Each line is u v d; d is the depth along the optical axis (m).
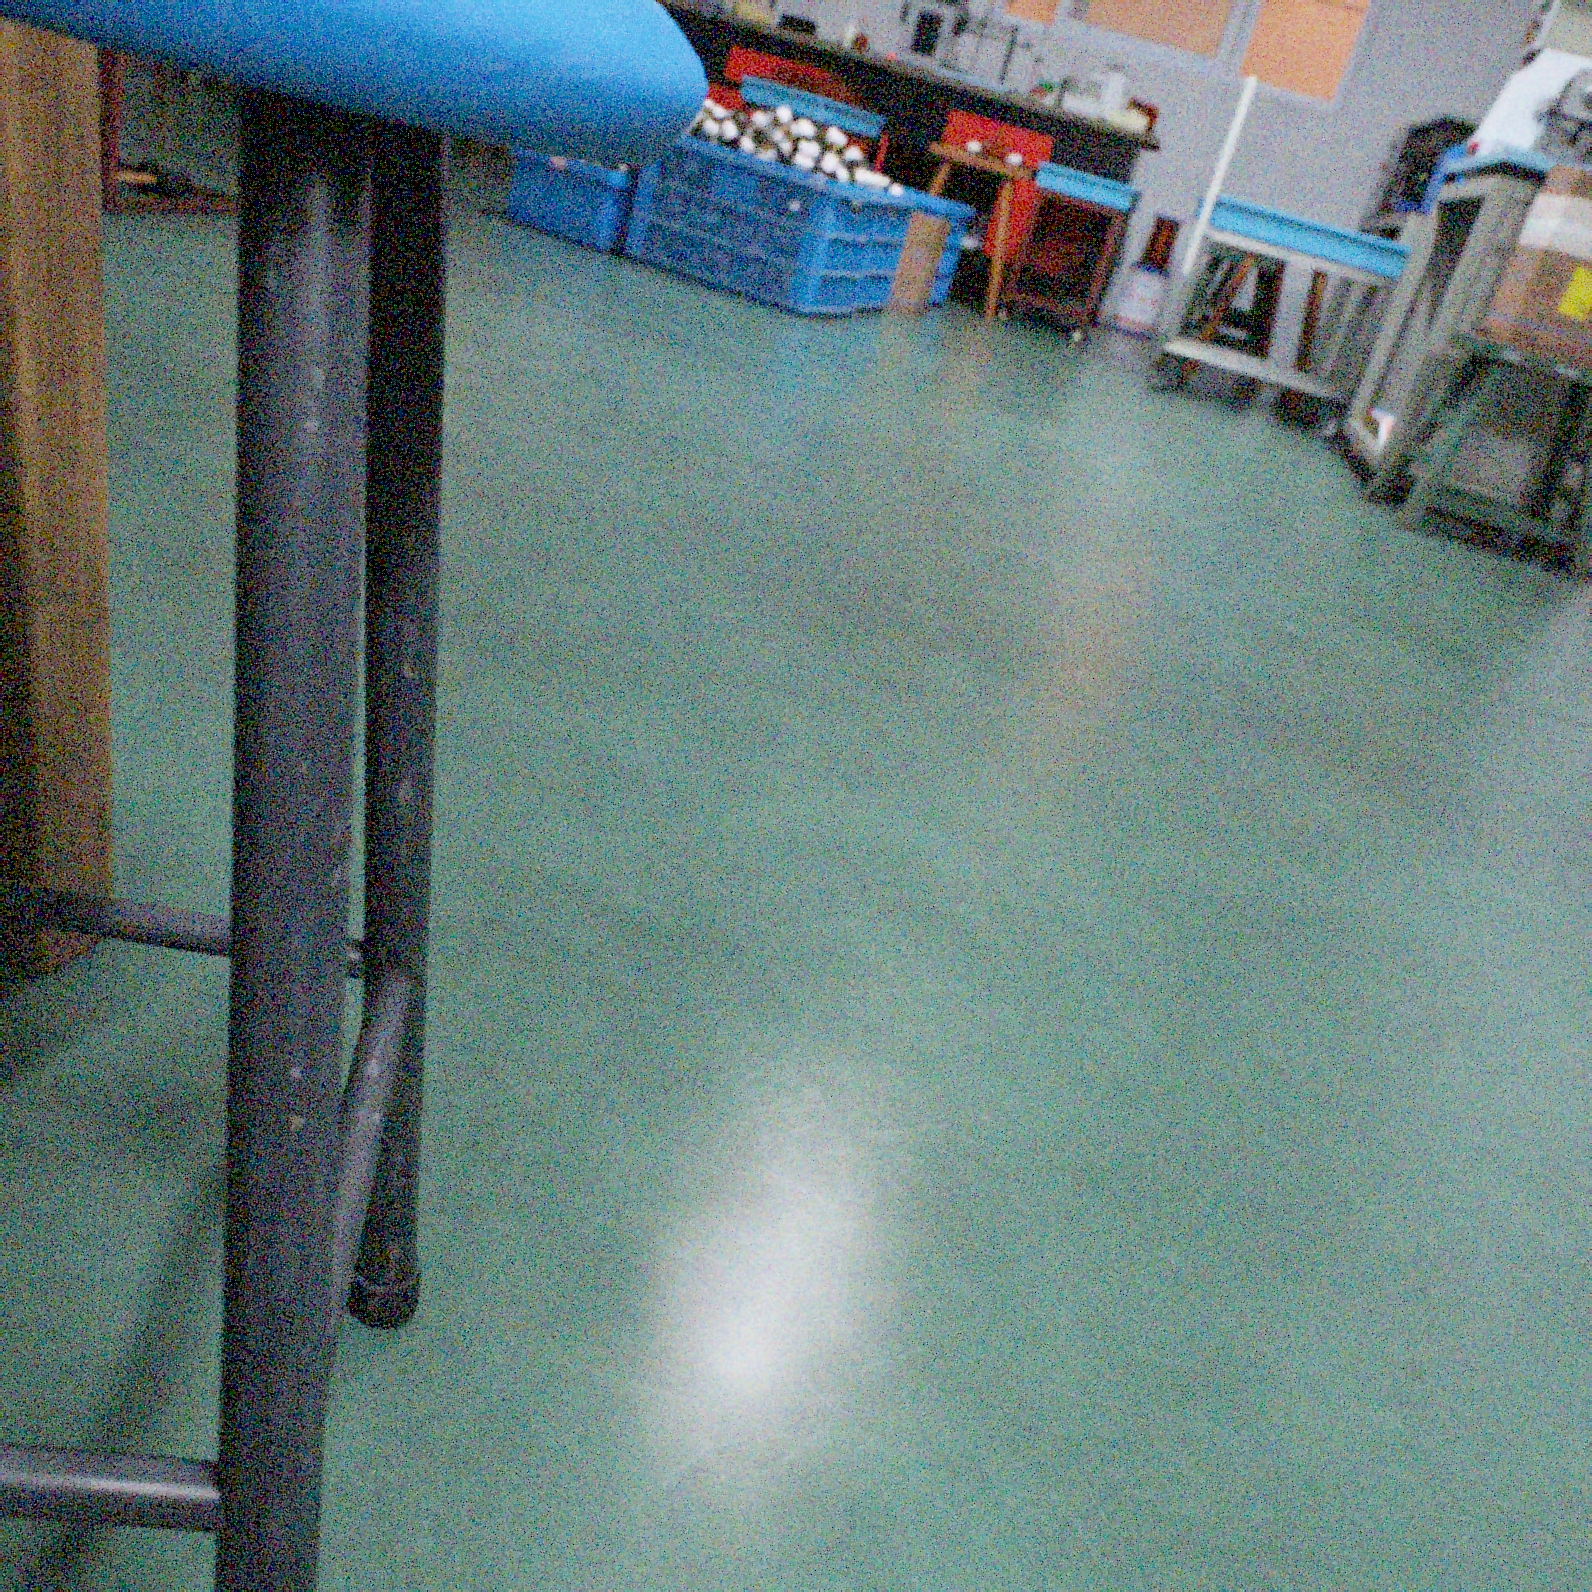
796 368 3.440
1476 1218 0.935
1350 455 4.854
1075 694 1.718
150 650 1.171
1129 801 1.445
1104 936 1.159
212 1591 0.514
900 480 2.585
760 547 1.940
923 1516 0.619
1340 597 2.652
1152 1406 0.711
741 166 4.288
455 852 1.010
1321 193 7.357
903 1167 0.826
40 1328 0.590
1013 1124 0.892
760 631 1.623
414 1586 0.534
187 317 2.239
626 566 1.708
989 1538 0.618
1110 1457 0.675
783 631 1.645
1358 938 1.287
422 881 0.529
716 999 0.929
